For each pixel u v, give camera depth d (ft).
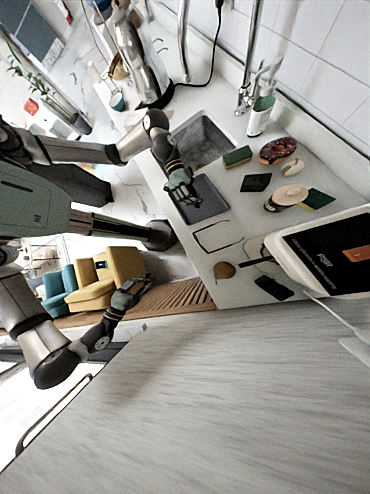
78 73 9.098
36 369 0.786
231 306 1.457
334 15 0.763
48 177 4.111
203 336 1.176
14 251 1.284
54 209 1.462
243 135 1.533
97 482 0.498
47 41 9.869
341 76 0.870
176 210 1.837
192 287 3.010
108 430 0.661
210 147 2.287
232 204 1.530
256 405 0.584
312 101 1.080
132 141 1.270
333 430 0.454
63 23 9.544
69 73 9.671
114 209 6.552
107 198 6.206
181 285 3.649
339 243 0.606
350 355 0.669
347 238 0.597
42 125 7.096
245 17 1.156
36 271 9.589
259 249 1.324
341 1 0.719
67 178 4.563
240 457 0.456
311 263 0.642
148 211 5.635
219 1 1.174
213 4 1.336
